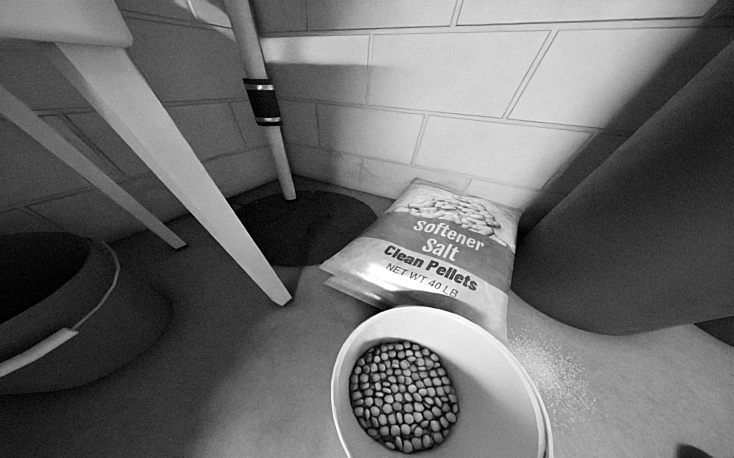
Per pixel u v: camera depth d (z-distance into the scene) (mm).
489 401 285
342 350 257
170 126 168
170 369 386
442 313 308
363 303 510
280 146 687
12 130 429
